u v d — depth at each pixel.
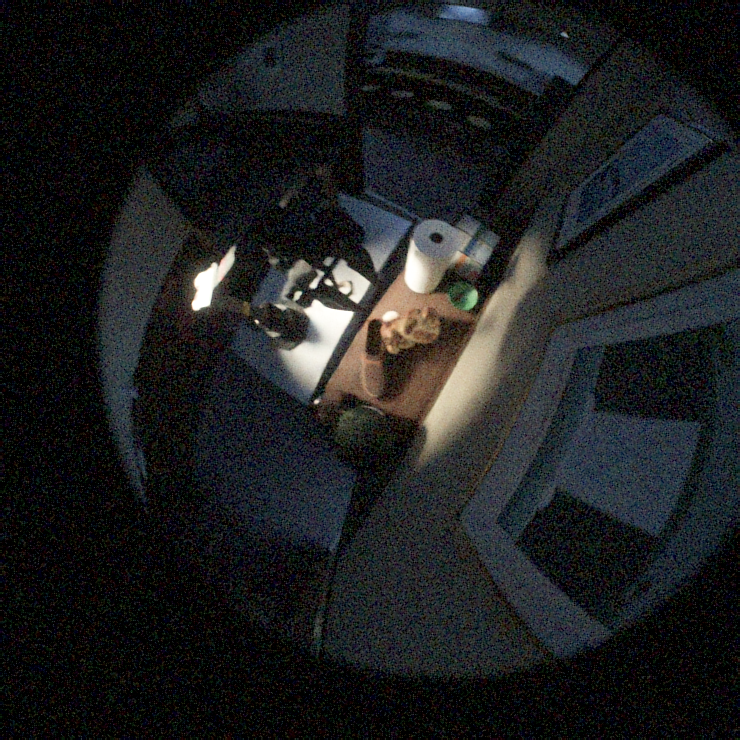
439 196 1.882
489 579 0.096
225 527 0.637
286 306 0.683
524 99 1.491
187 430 0.716
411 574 0.176
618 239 0.233
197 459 0.773
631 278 0.185
